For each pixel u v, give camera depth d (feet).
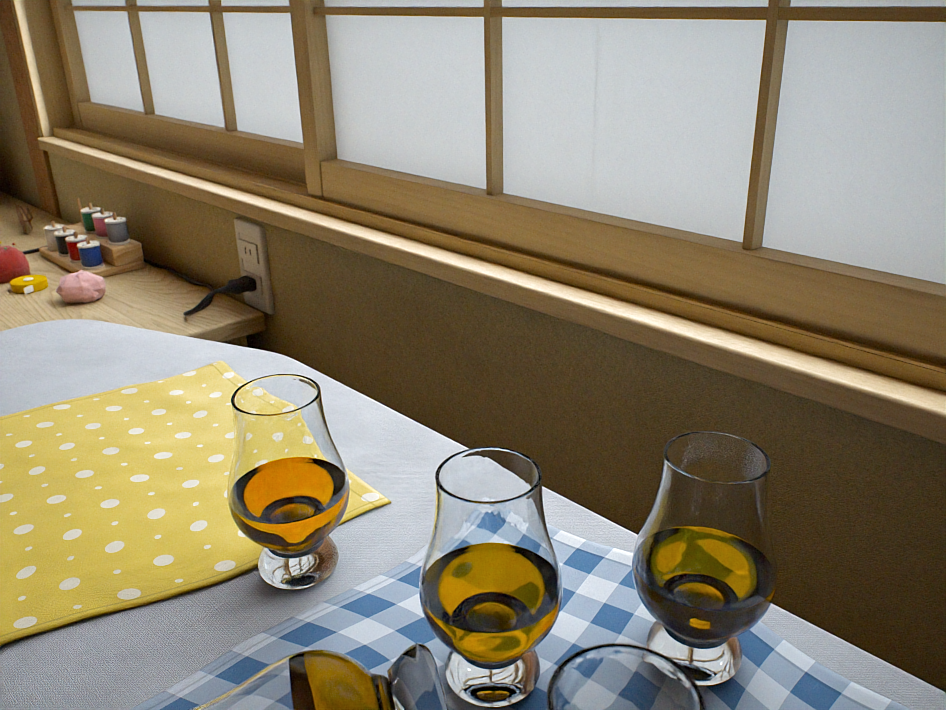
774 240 2.047
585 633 1.448
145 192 4.367
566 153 2.439
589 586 1.562
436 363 2.957
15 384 2.433
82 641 1.460
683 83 2.104
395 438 2.095
